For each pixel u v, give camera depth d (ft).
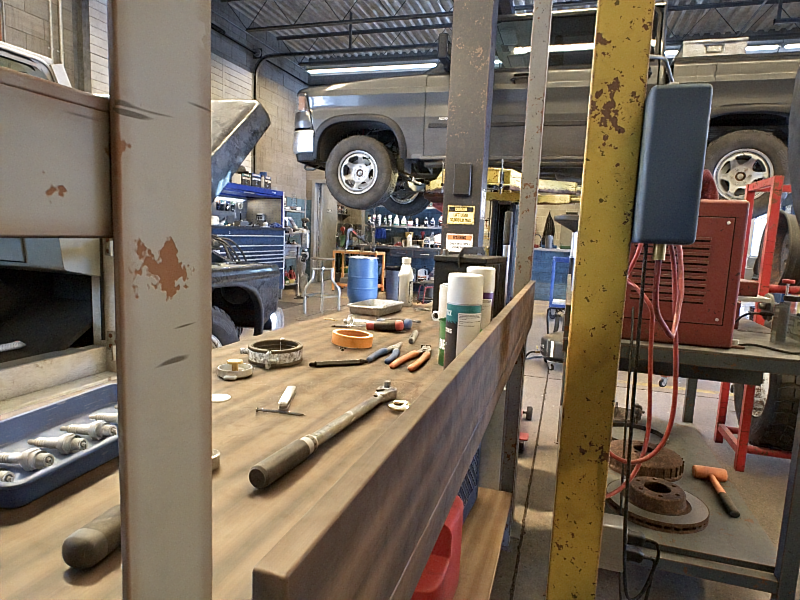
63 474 1.771
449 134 15.545
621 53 3.324
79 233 0.411
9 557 1.402
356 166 19.381
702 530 5.775
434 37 31.077
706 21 27.220
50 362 6.683
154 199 0.464
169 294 0.491
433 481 1.679
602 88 3.379
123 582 0.474
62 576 1.337
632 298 5.186
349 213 52.893
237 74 28.224
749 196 9.737
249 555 1.455
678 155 3.090
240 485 1.844
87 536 1.359
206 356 0.550
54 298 8.100
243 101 9.933
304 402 2.753
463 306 3.138
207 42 0.512
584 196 3.483
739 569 5.226
